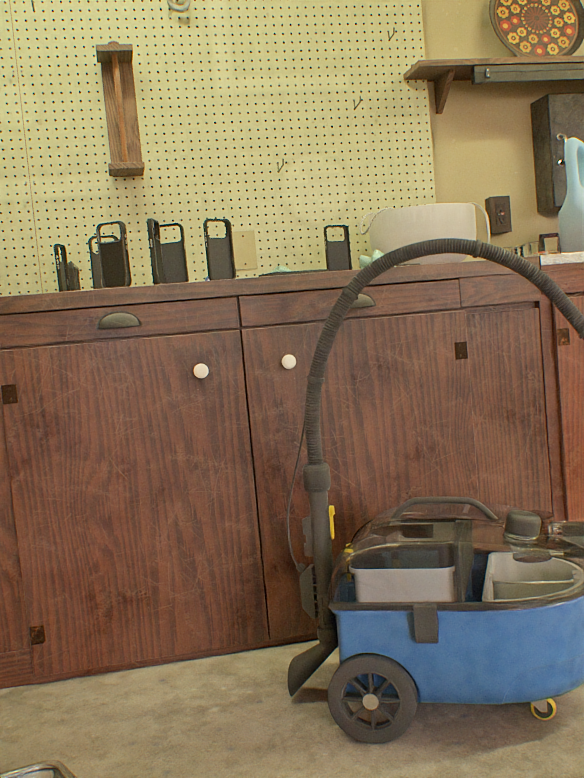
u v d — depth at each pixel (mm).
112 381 2067
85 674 2115
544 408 2316
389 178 2766
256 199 2685
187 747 1700
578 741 1591
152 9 2591
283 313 2140
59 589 2072
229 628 2162
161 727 1798
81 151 2571
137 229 2618
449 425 2246
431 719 1728
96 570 2087
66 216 2574
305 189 2713
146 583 2113
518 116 2868
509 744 1602
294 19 2673
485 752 1581
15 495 2038
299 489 2176
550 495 2336
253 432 2143
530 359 2299
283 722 1772
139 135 2586
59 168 2562
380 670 1623
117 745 1735
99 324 2049
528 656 1588
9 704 1984
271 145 2683
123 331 2065
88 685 2054
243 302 2118
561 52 2813
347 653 1656
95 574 2087
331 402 2178
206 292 2094
